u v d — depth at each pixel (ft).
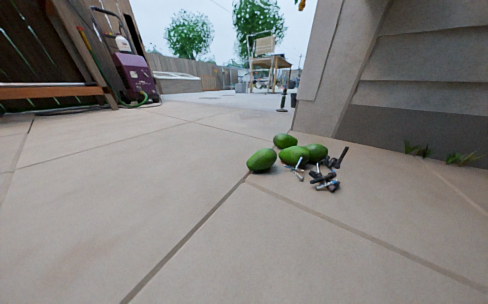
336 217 0.676
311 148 1.082
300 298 0.411
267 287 0.435
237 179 0.949
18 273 0.444
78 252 0.511
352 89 1.368
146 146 1.430
